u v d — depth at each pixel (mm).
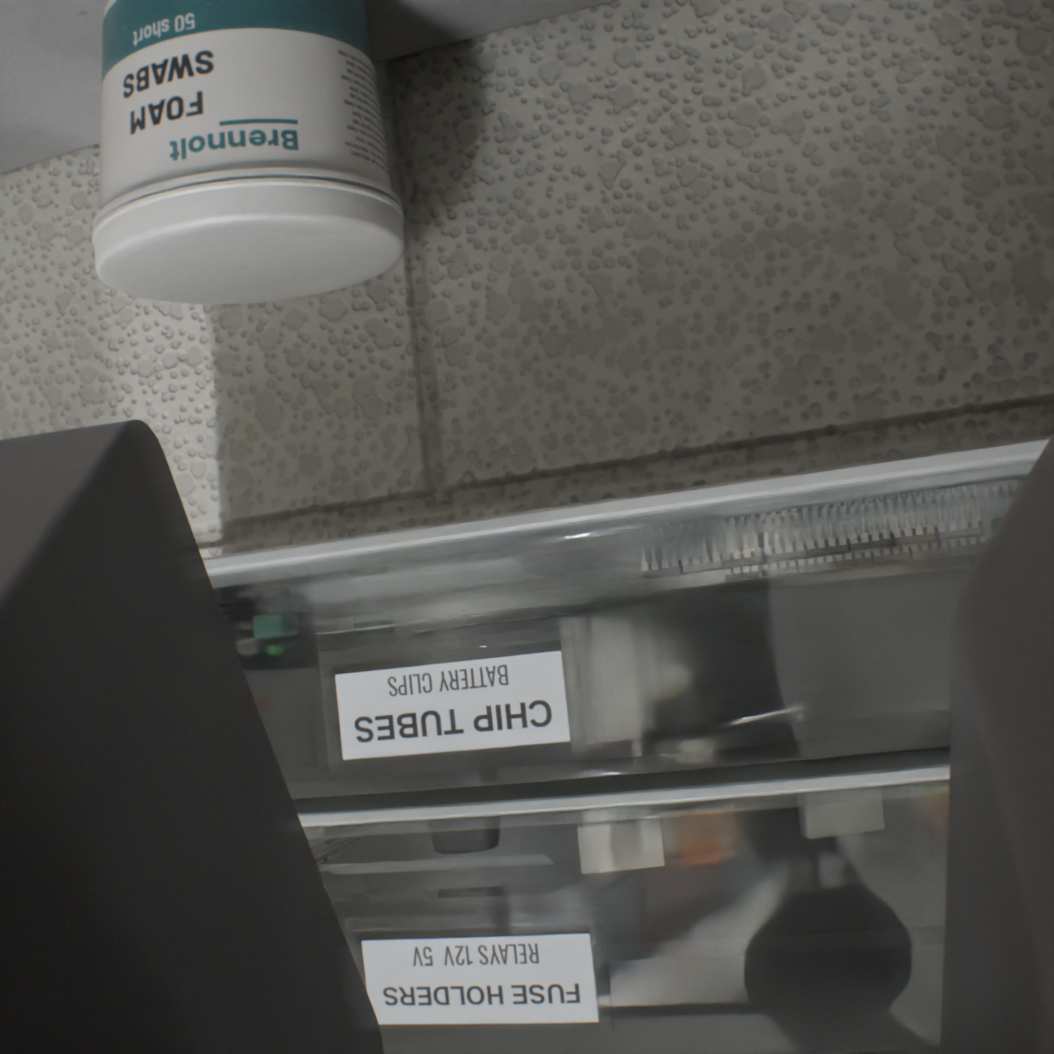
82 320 590
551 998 347
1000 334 462
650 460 502
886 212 477
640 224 507
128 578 79
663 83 507
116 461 79
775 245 490
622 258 509
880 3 481
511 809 353
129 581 79
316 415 548
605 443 508
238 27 438
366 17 477
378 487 538
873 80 481
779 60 492
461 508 526
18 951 65
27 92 526
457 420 528
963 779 52
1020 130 463
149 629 81
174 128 435
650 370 503
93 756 71
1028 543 57
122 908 72
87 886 69
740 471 491
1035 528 58
